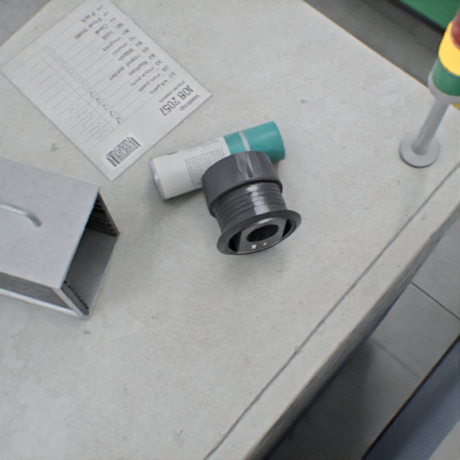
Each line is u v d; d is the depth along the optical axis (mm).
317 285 1195
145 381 1157
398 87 1296
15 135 1289
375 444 2373
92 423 1140
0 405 1153
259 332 1175
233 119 1287
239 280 1201
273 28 1338
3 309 1198
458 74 984
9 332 1186
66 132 1287
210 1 1359
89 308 1186
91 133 1285
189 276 1205
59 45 1338
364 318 1247
